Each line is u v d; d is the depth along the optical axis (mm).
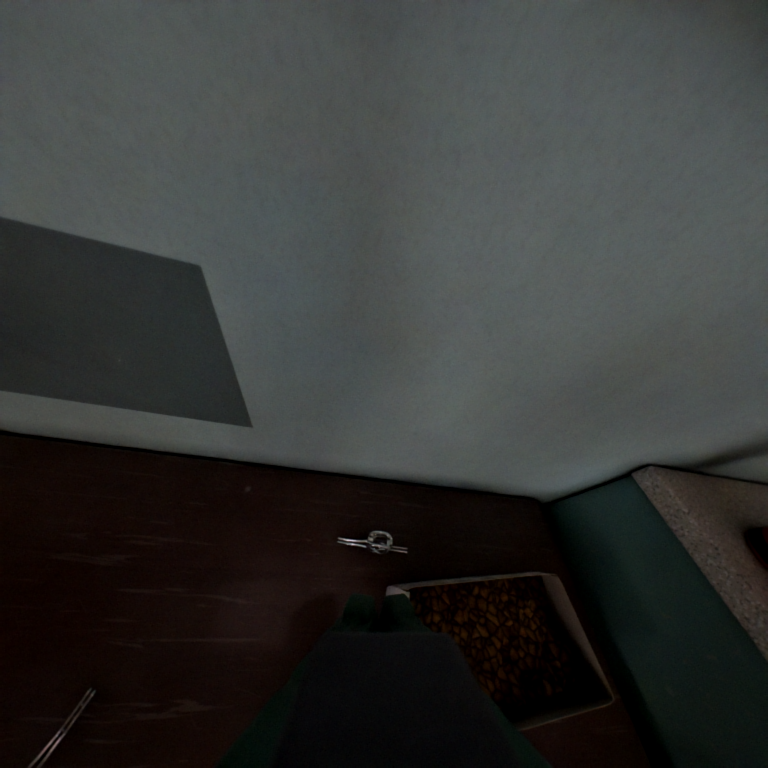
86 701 204
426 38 87
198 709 218
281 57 91
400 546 346
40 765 181
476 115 100
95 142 110
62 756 189
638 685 311
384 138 106
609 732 272
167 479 332
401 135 105
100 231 137
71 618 234
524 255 140
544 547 397
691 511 290
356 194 121
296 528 330
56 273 157
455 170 113
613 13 82
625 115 99
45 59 93
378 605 297
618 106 97
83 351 209
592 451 315
